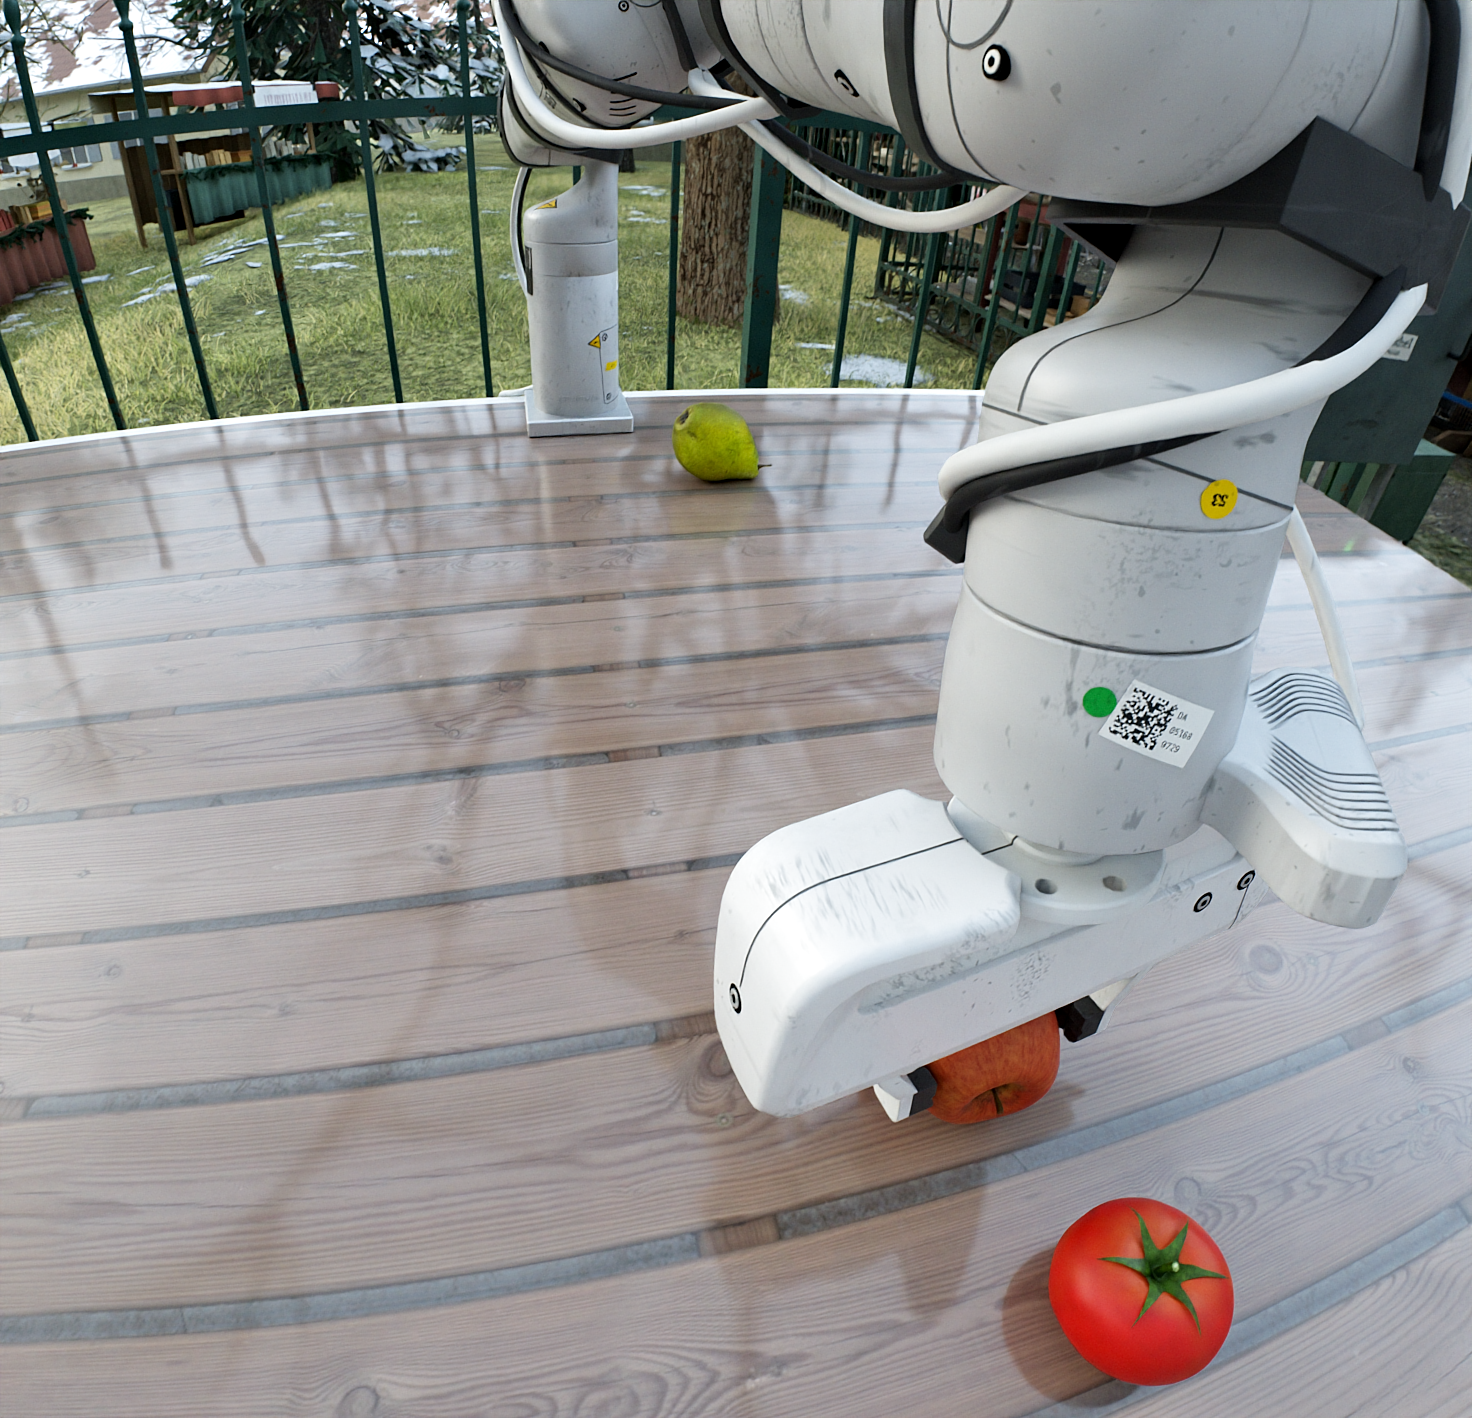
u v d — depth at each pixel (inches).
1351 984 13.57
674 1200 10.58
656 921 14.32
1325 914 5.98
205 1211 9.78
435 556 24.08
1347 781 6.41
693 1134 11.35
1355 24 3.85
